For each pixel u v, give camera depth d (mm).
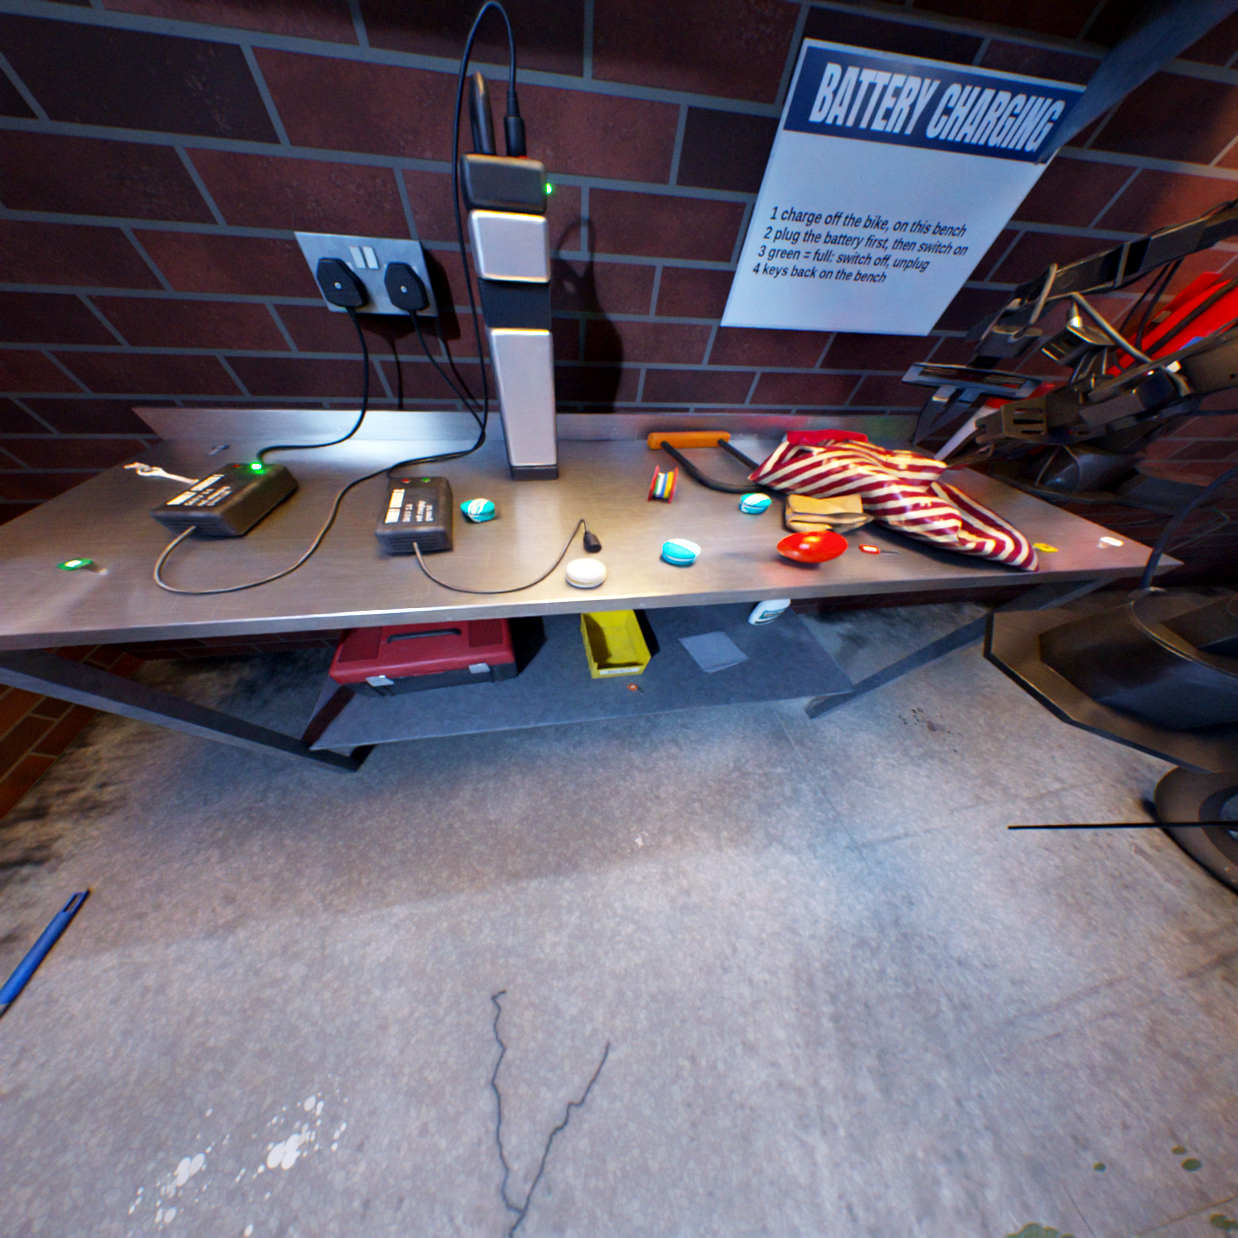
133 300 499
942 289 608
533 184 325
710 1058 680
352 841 902
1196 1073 696
